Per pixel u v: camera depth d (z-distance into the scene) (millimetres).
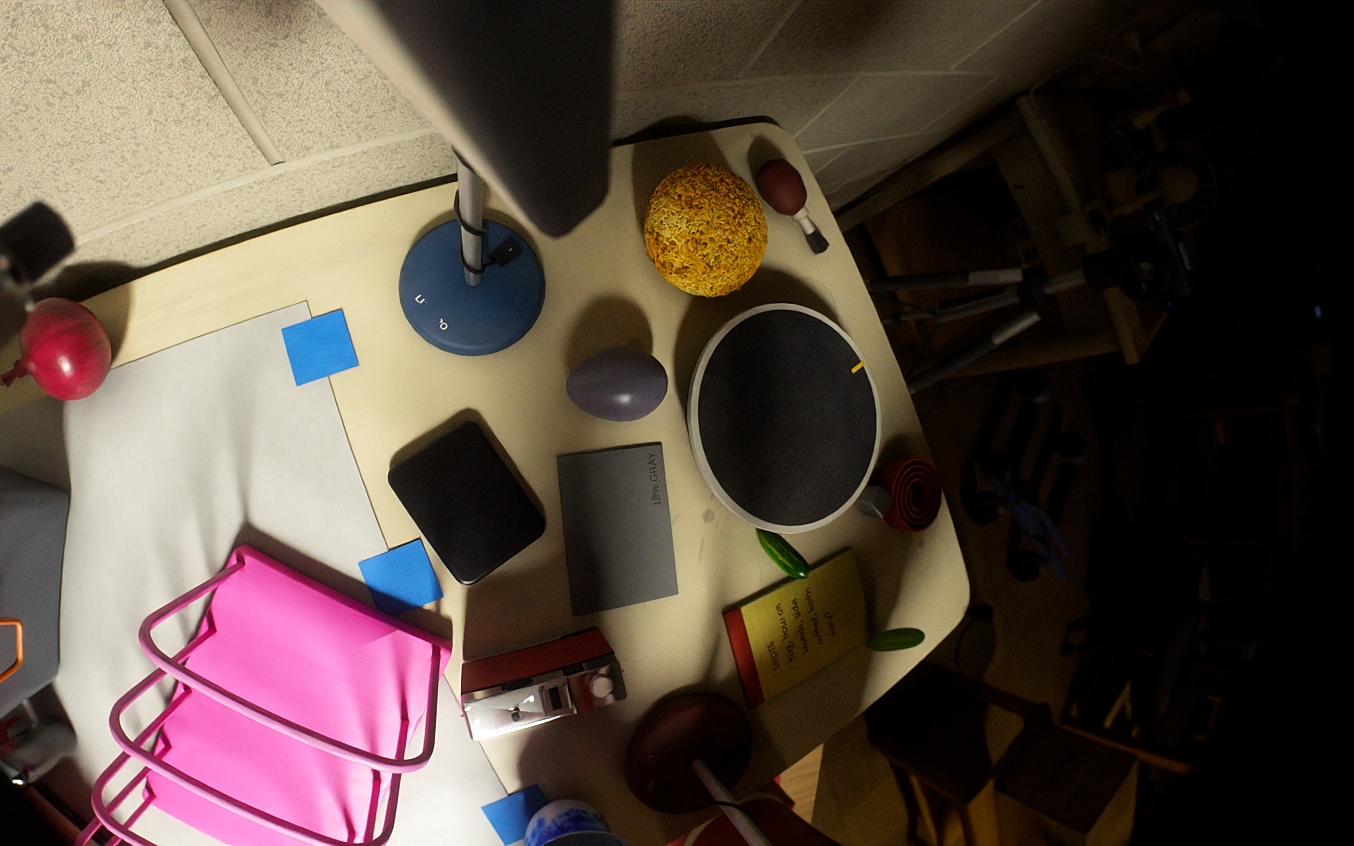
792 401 378
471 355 356
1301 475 1191
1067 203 706
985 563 1369
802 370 387
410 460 323
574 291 394
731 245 346
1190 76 945
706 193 343
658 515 368
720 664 356
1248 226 2230
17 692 165
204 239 328
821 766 1071
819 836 308
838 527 411
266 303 328
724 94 438
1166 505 1879
